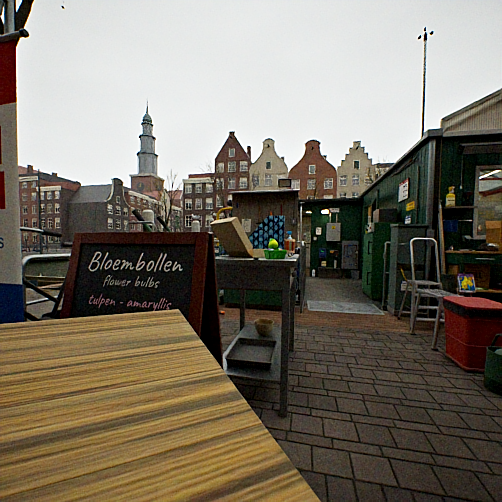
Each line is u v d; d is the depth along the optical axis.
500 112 3.135
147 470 0.192
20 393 0.288
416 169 3.872
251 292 3.749
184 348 0.423
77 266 1.065
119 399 0.281
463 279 2.761
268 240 1.967
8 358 0.376
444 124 3.283
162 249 0.997
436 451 1.160
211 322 1.118
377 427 1.322
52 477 0.184
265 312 3.622
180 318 0.597
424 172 3.609
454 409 1.466
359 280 7.168
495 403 1.518
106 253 1.051
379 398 1.578
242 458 0.204
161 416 0.254
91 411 0.259
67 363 0.363
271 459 0.203
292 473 0.191
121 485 0.179
